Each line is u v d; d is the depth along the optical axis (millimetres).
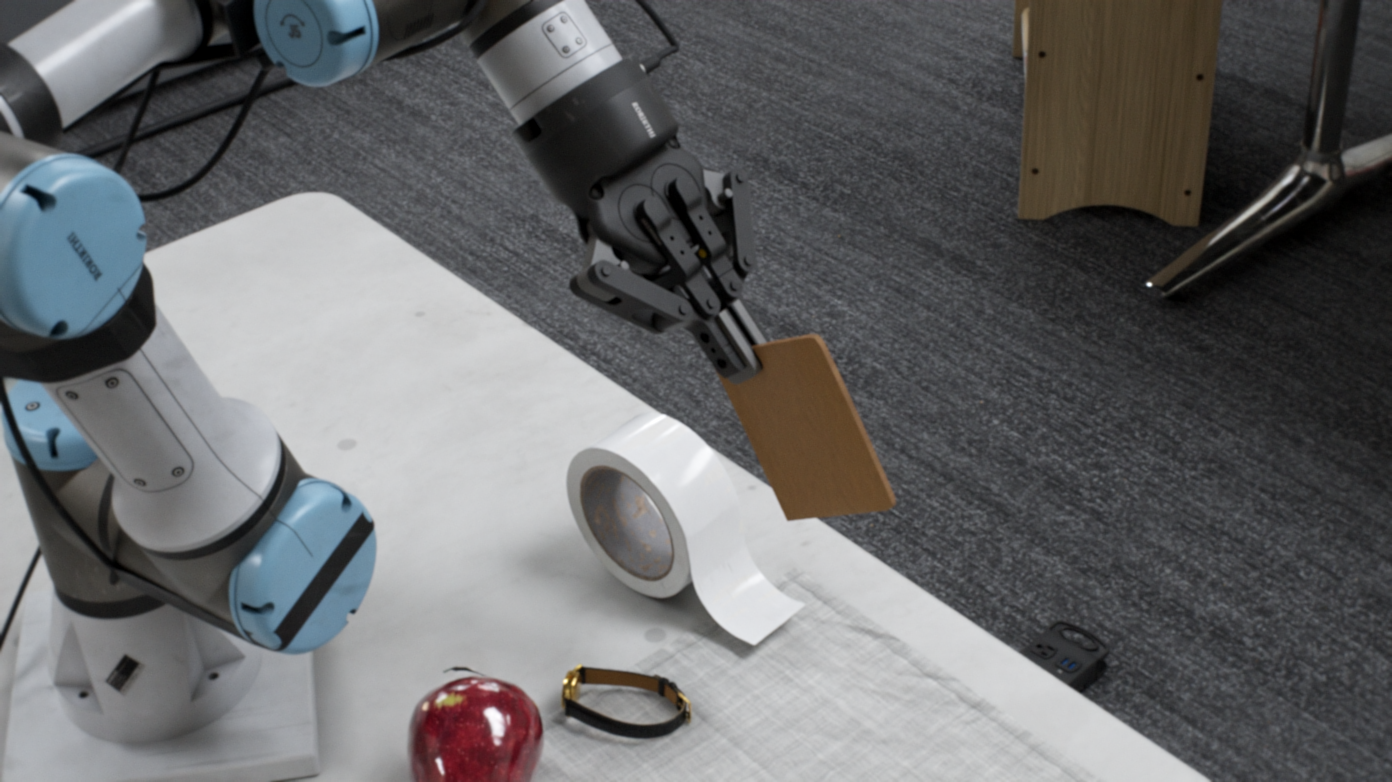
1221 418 2501
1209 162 3141
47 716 1022
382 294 1440
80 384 758
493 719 943
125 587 963
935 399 2566
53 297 696
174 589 891
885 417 2534
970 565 2263
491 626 1107
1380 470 2386
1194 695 2050
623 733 1013
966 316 2745
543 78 889
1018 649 2131
